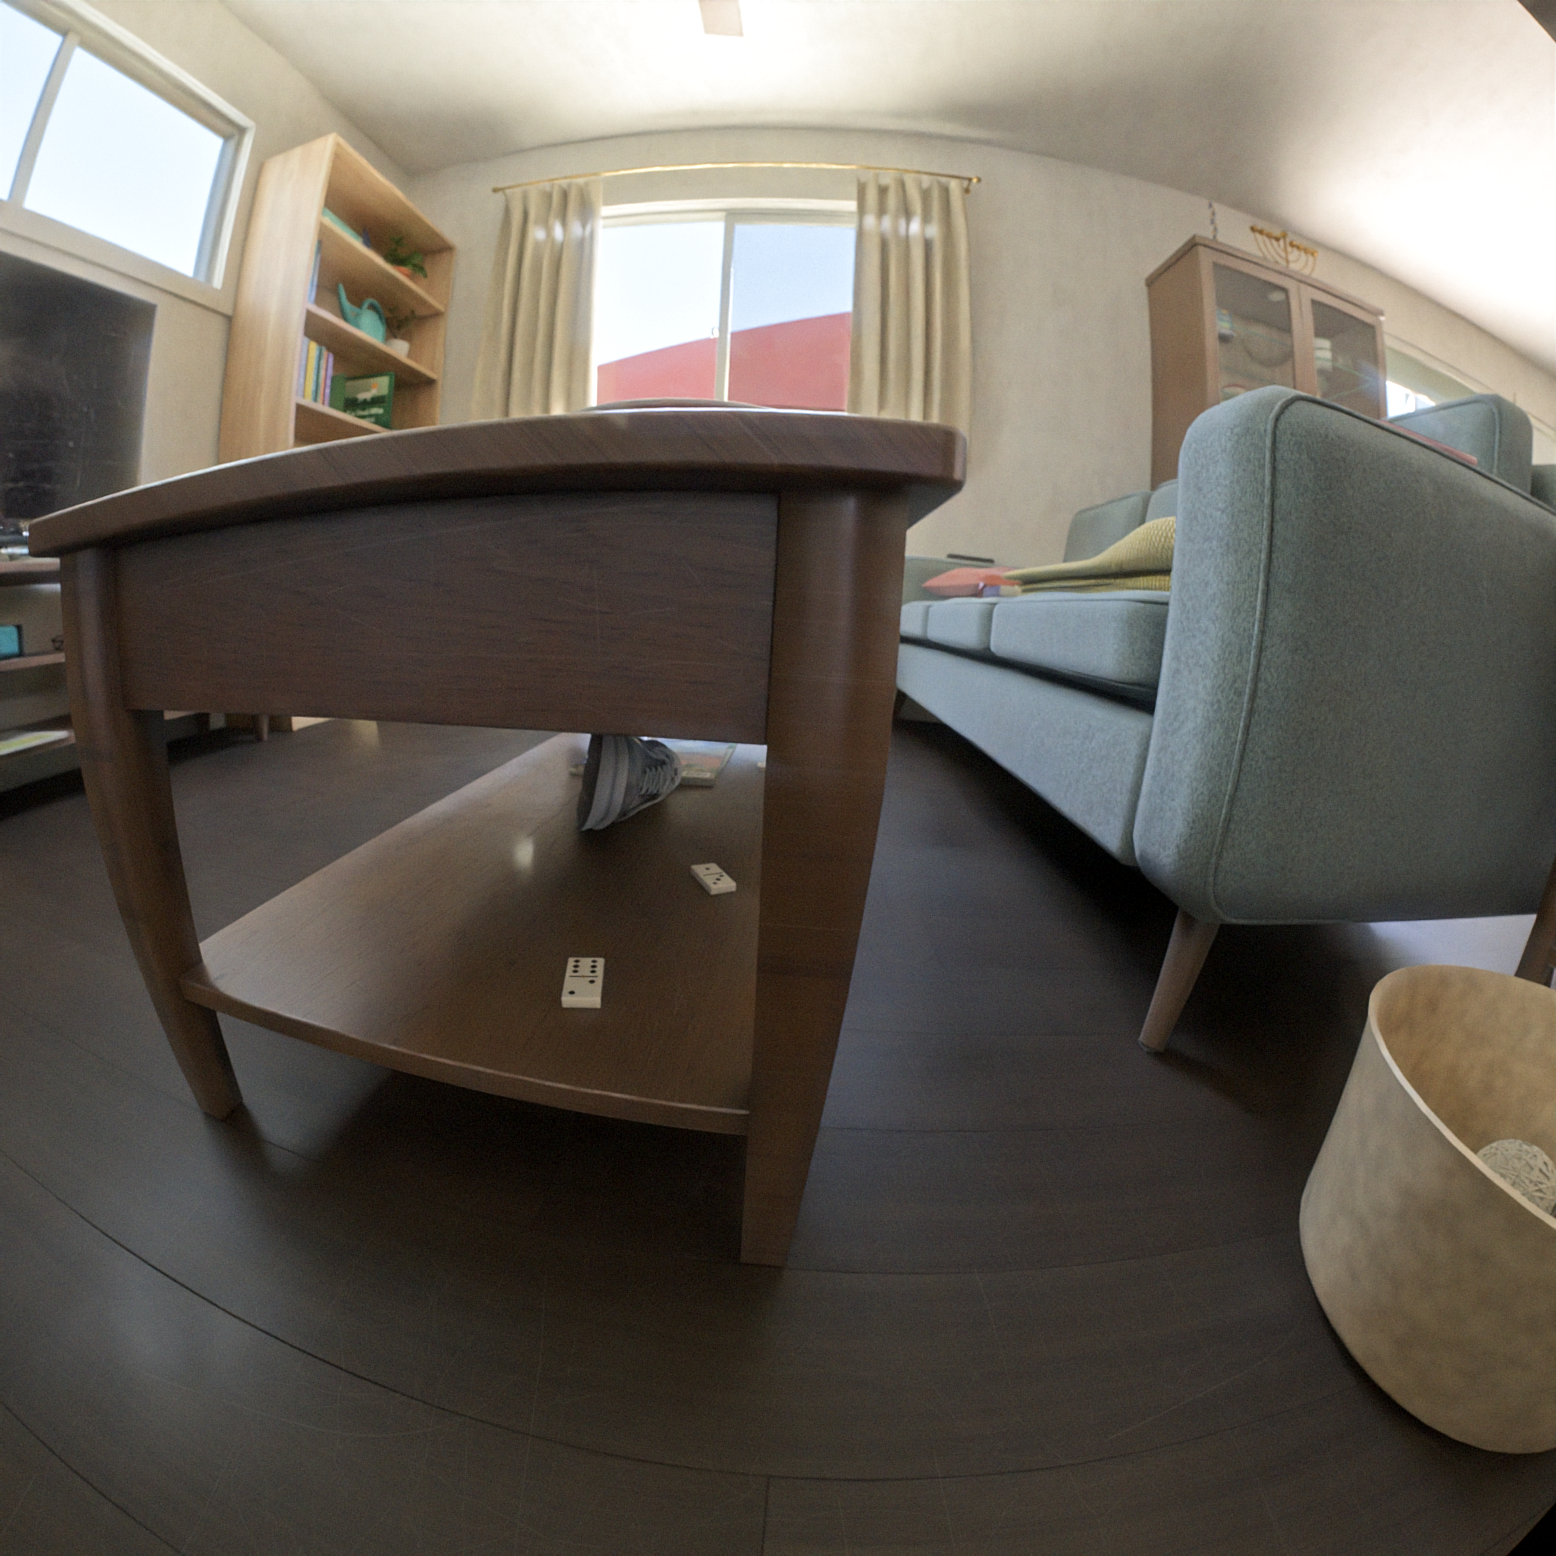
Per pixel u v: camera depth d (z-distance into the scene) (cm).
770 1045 26.2
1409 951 60.1
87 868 68.7
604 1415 21.6
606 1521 16.3
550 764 92.1
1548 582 28.1
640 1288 29.4
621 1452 19.8
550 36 125.6
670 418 18.5
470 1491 16.7
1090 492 203.8
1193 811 42.8
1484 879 35.8
